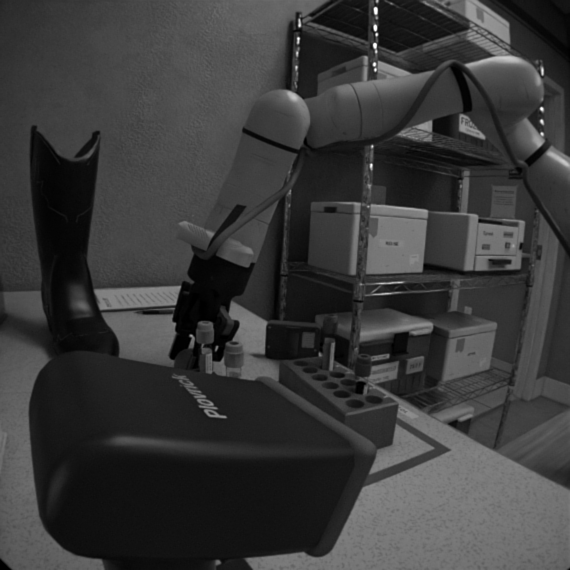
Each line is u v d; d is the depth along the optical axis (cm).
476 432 203.8
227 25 110.3
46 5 84.1
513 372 143.4
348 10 107.9
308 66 125.7
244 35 113.4
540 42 192.7
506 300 277.8
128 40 97.8
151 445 8.2
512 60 43.6
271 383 16.5
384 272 113.2
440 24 108.8
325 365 44.7
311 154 49.7
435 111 45.1
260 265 129.9
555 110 213.0
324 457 11.2
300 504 10.8
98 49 94.4
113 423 8.2
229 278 46.5
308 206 134.8
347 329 117.4
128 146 104.1
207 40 108.5
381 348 118.4
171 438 8.7
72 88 93.5
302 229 135.2
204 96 111.6
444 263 127.5
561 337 238.0
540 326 233.6
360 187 143.8
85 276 59.7
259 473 9.7
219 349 47.0
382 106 44.5
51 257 57.3
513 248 133.0
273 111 42.2
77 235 58.1
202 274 46.3
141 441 8.1
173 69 105.7
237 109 117.1
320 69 128.0
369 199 93.1
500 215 279.3
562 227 50.0
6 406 37.8
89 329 54.5
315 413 14.0
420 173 157.3
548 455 62.2
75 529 7.1
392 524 26.6
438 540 24.5
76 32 90.3
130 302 88.6
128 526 7.8
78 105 95.3
